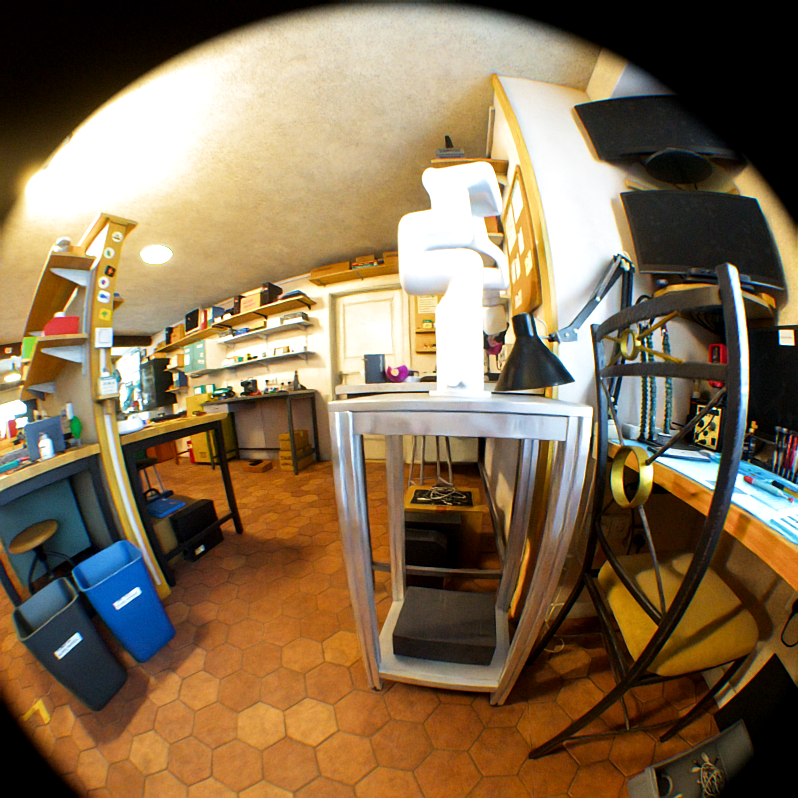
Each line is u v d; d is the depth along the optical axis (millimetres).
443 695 634
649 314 218
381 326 2820
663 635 207
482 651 586
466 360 472
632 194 349
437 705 603
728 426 136
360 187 1239
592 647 689
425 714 573
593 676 574
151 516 1165
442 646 611
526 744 424
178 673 574
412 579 1127
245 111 387
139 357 3591
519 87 279
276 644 813
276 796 281
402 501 811
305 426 3229
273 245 1871
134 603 580
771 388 231
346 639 869
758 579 270
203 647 722
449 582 1178
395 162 994
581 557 788
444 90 410
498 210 485
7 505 362
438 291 482
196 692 530
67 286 425
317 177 1069
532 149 423
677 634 256
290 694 618
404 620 688
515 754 403
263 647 789
